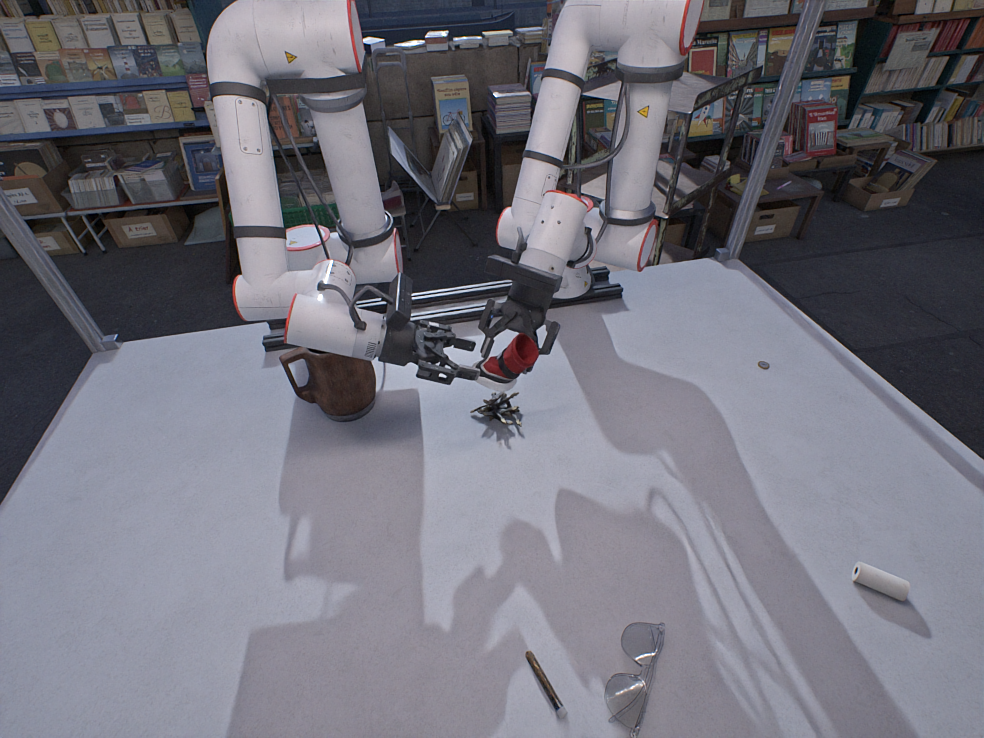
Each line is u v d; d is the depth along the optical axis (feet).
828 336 3.767
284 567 2.545
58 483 2.997
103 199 9.730
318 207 8.547
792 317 3.959
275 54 2.482
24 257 3.379
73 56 9.089
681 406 3.282
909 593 2.346
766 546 2.538
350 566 2.535
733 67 10.986
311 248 3.415
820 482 2.811
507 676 2.141
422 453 3.064
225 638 2.300
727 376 3.480
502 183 10.930
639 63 2.808
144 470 3.045
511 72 10.884
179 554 2.621
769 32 10.874
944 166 12.198
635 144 3.122
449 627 2.297
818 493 2.759
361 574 2.501
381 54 10.372
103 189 9.617
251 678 2.173
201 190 10.225
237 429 3.270
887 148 10.818
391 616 2.344
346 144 2.892
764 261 9.238
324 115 2.765
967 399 6.499
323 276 2.717
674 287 4.342
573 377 3.528
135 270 9.818
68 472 3.056
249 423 3.306
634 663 2.161
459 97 10.268
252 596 2.440
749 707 2.031
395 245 3.499
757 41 10.894
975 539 2.534
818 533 2.582
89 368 3.794
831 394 3.316
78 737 2.042
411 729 2.013
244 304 2.708
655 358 3.650
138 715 2.089
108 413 3.425
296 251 3.396
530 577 2.459
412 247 10.147
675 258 7.471
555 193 2.738
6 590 2.515
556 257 2.752
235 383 3.608
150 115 9.579
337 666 2.194
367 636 2.282
